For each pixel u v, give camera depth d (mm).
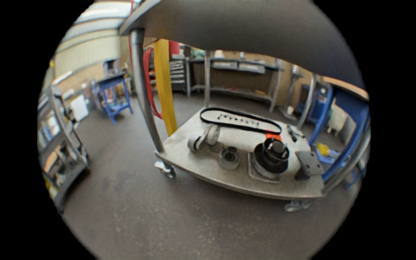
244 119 697
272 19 83
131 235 202
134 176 573
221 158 354
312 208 210
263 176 274
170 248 207
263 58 1498
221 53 1714
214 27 212
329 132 963
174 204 451
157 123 1236
